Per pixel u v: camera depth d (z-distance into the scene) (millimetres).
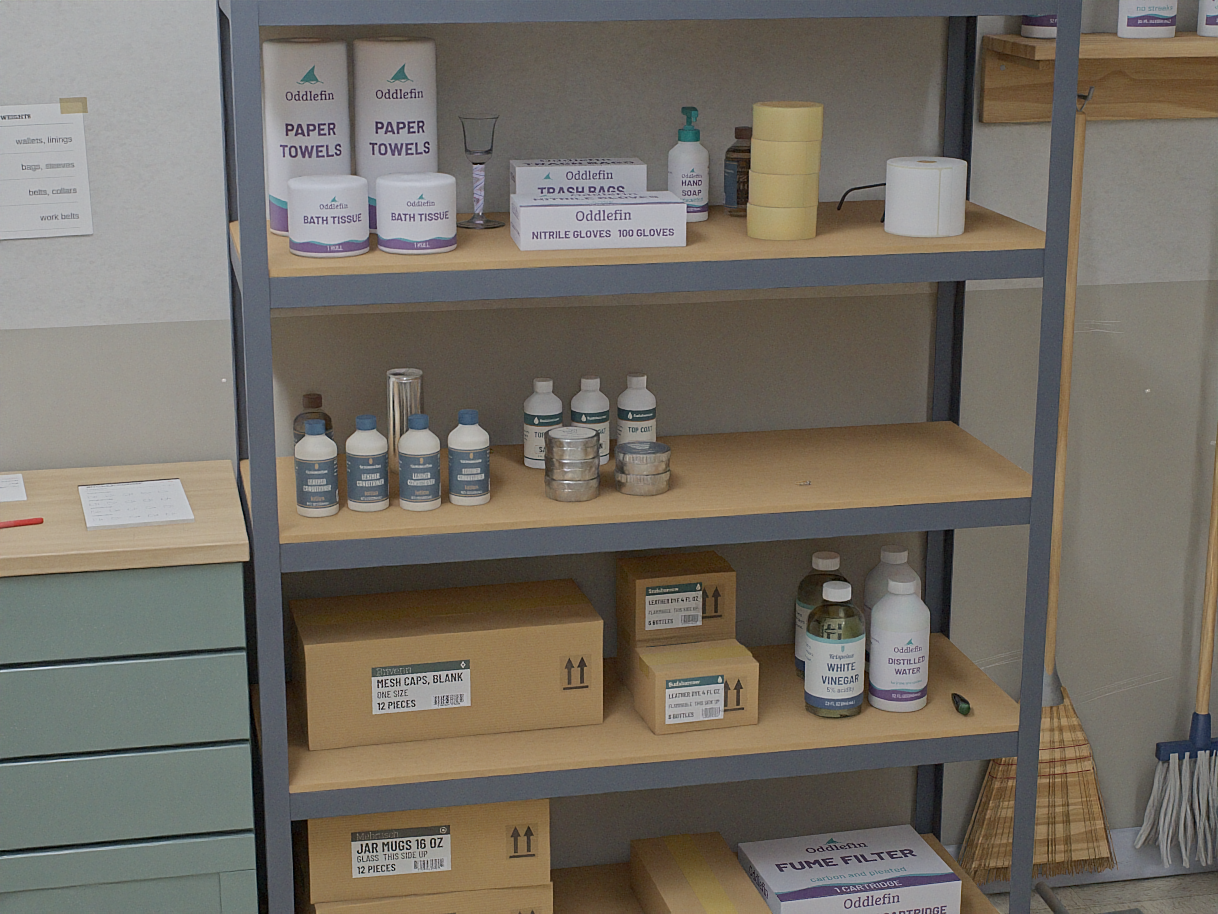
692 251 3150
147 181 3385
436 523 3172
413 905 3389
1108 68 3651
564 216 3151
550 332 3585
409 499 3227
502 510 3235
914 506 3313
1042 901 4005
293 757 3316
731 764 3359
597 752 3336
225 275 3448
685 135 3379
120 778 3152
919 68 3602
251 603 3574
